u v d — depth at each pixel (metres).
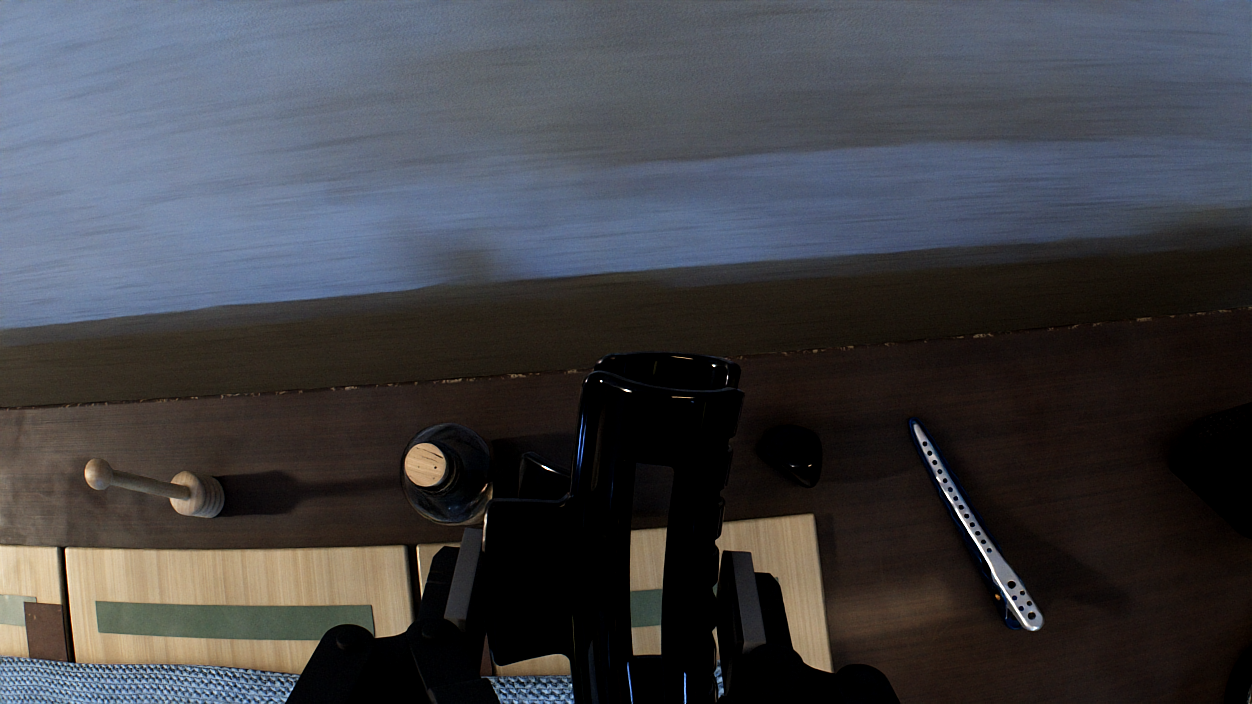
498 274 0.449
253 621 0.374
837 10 0.256
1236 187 0.448
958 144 0.361
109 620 0.359
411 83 0.260
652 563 0.410
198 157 0.275
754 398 0.440
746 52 0.274
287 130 0.272
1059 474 0.451
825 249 0.476
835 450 0.439
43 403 0.607
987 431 0.451
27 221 0.288
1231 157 0.404
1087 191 0.432
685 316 0.576
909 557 0.431
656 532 0.414
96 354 0.489
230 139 0.269
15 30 0.179
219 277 0.393
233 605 0.374
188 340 0.488
